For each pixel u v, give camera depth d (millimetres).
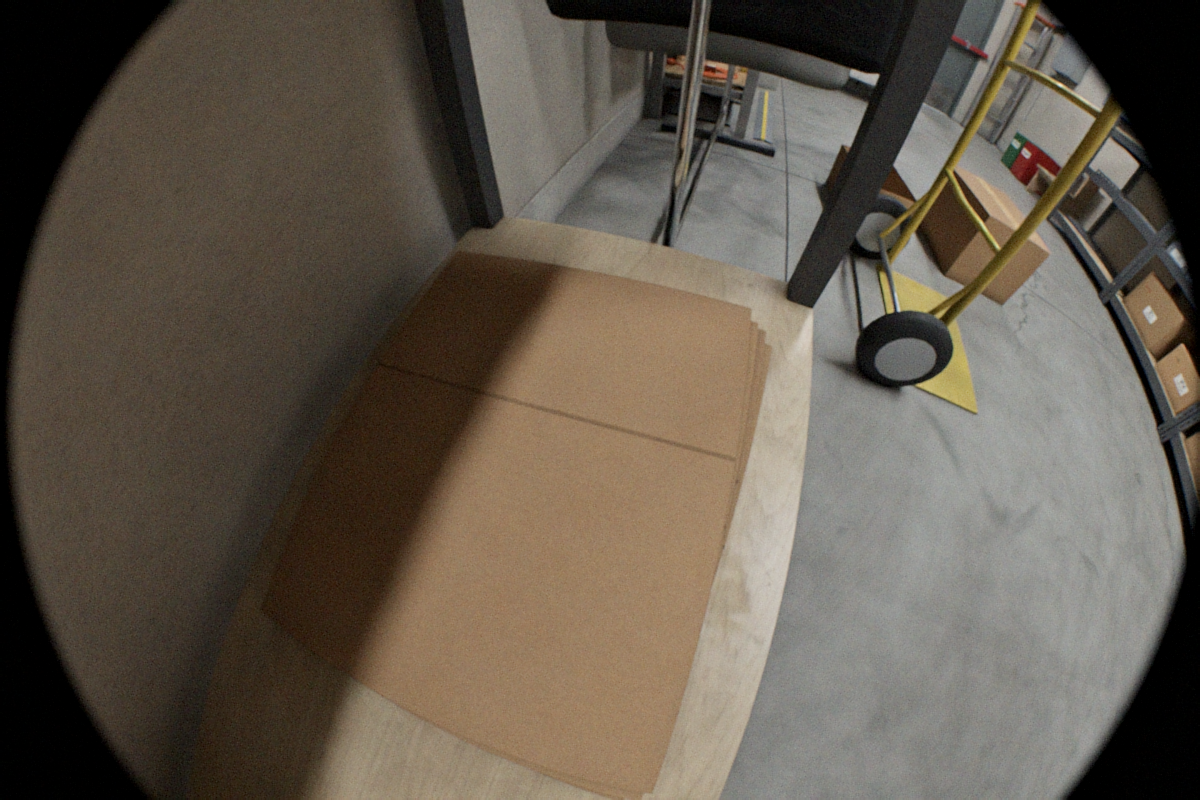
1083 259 1217
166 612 204
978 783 289
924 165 1341
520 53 486
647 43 608
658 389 372
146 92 90
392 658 251
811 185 1052
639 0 365
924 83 188
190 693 215
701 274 496
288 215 275
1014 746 304
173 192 154
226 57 133
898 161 1299
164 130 121
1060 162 1378
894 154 259
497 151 569
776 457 373
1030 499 542
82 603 112
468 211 525
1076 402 670
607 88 872
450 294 435
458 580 286
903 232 718
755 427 380
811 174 1095
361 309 427
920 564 505
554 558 297
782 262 838
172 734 173
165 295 180
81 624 106
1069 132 1184
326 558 287
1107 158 887
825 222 362
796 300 472
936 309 528
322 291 356
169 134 127
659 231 877
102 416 142
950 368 696
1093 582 423
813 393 663
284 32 164
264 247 263
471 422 354
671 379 378
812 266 417
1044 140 1498
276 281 292
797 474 364
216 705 218
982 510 541
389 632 261
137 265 147
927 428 629
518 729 231
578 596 283
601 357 389
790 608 490
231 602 293
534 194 756
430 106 384
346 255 371
